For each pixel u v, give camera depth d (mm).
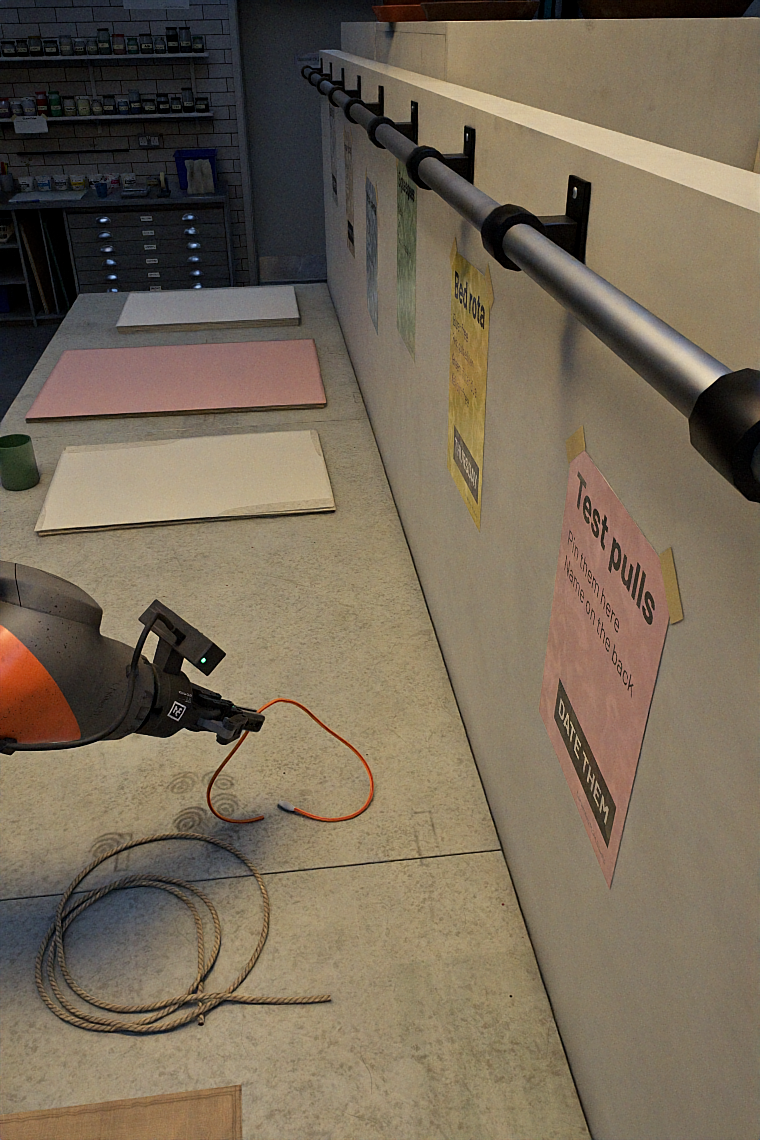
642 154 631
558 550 800
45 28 5908
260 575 1659
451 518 1293
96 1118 837
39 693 812
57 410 2338
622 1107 734
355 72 2072
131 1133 826
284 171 6797
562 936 875
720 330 485
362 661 1433
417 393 1516
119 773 1226
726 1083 542
